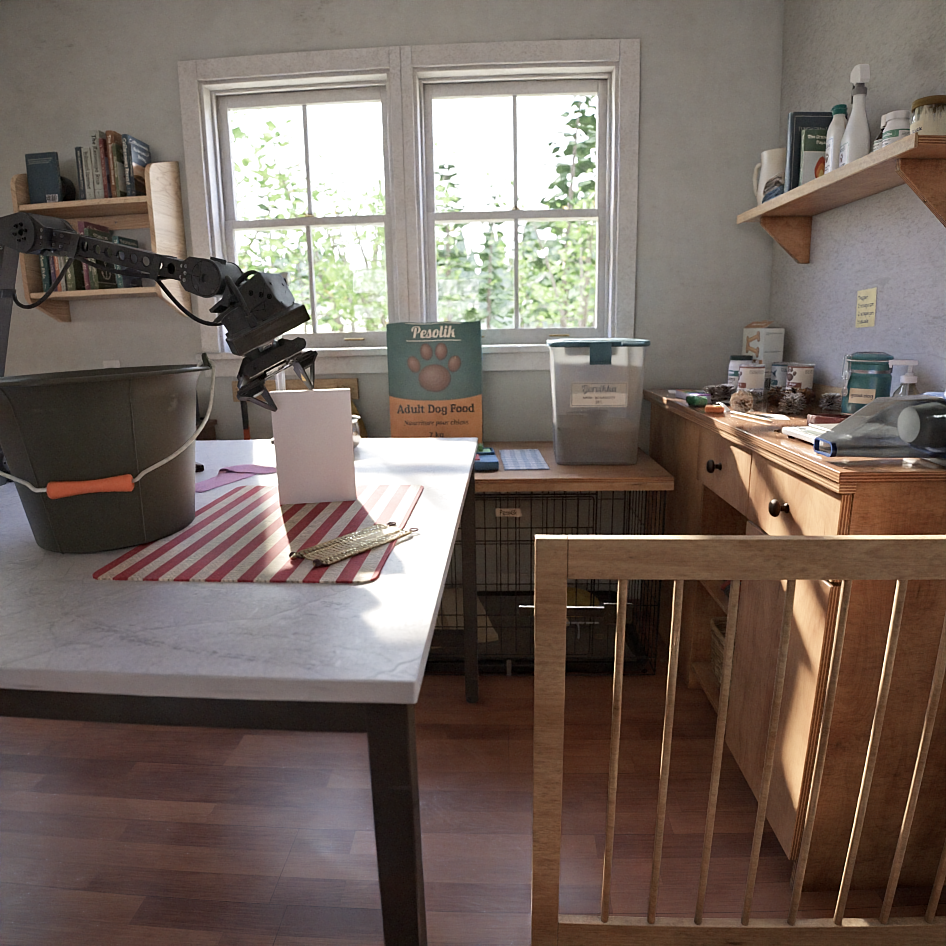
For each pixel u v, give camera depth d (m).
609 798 0.942
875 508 0.961
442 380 2.112
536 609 0.875
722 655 1.653
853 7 1.583
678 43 2.028
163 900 1.147
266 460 1.419
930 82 1.305
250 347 0.883
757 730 1.285
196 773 1.507
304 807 1.397
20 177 2.041
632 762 1.528
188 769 1.521
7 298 1.125
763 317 2.221
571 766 1.521
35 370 2.380
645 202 2.151
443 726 1.691
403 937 0.588
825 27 1.734
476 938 1.073
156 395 0.810
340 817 1.366
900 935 0.960
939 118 1.163
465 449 1.502
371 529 0.884
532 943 1.016
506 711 1.754
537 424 2.346
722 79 2.048
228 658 0.548
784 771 1.154
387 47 2.057
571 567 0.856
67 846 1.270
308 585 0.708
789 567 0.832
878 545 0.816
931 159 1.193
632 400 2.027
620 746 1.590
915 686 1.029
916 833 1.097
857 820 0.921
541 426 2.347
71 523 0.795
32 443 0.757
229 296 0.943
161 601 0.668
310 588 0.699
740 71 2.039
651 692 1.827
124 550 0.831
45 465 0.766
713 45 2.025
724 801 1.384
